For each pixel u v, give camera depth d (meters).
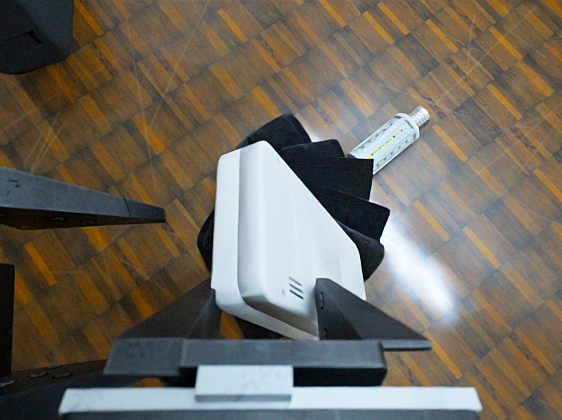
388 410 0.094
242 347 0.099
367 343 0.102
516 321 0.425
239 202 0.183
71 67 0.476
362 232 0.436
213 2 0.500
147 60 0.481
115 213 0.191
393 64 0.487
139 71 0.477
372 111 0.473
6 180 0.157
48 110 0.464
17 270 0.425
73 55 0.480
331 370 0.098
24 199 0.160
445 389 0.099
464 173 0.459
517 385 0.411
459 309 0.426
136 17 0.493
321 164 0.426
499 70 0.488
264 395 0.091
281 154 0.428
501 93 0.482
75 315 0.416
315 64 0.485
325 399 0.096
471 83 0.484
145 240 0.434
